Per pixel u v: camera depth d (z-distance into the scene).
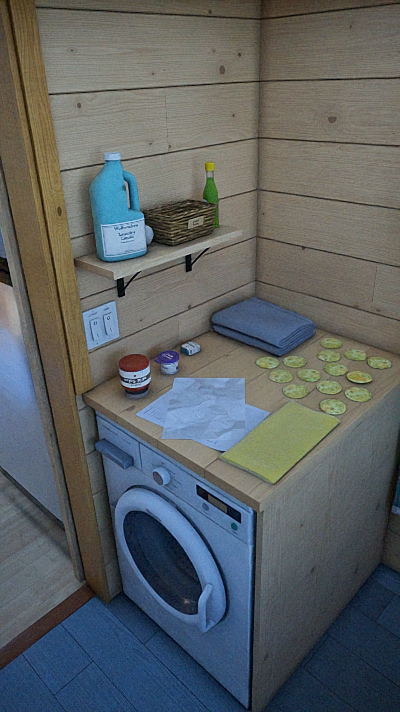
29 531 2.252
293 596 1.465
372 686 1.635
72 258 1.342
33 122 1.159
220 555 1.352
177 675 1.687
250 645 1.433
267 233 1.845
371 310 1.666
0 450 2.278
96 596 1.956
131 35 1.281
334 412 1.379
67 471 1.714
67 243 1.317
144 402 1.464
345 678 1.660
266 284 1.935
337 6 1.403
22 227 1.320
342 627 1.811
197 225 1.444
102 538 1.794
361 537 1.756
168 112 1.434
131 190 1.296
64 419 1.576
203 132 1.548
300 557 1.410
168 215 1.498
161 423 1.373
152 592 1.638
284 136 1.658
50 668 1.722
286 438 1.284
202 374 1.588
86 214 1.347
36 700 1.635
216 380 1.553
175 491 1.386
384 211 1.518
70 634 1.825
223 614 1.437
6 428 2.109
